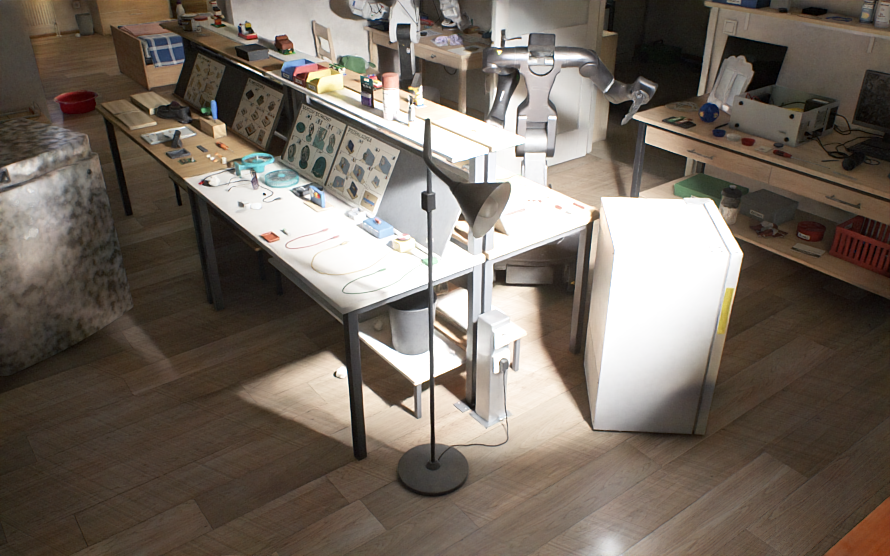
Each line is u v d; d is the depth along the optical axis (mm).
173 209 5208
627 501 2867
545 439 3168
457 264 2940
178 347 3773
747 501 2862
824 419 3263
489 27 6478
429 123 2215
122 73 8351
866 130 4240
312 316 4010
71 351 3752
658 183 5529
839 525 2758
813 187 3816
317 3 6510
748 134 4213
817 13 4124
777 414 3294
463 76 5966
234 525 2783
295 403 3387
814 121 4046
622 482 2952
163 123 4469
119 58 8251
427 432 3212
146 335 3869
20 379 3559
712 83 4926
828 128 4179
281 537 2733
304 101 3829
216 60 4597
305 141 3765
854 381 3490
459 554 2660
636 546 2684
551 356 3679
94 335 3873
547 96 3757
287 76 3604
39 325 3556
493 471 3010
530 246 3183
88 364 3657
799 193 3886
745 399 3384
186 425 3265
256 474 3007
